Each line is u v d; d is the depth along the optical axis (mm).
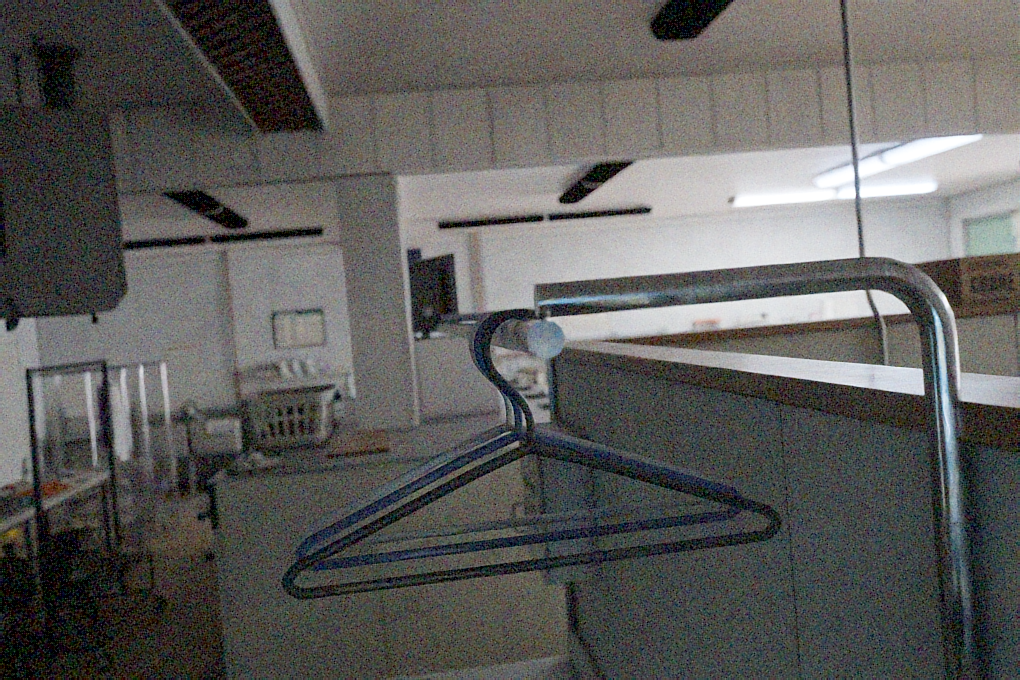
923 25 4183
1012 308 2525
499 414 4885
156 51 3608
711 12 3465
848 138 4777
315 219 8677
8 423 9711
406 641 3599
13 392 9900
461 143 4545
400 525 3587
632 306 585
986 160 8628
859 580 793
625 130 4639
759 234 11683
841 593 830
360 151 4488
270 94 3762
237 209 7563
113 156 3479
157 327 10850
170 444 8719
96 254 3419
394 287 4586
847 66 2512
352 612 3577
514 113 4572
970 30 4338
